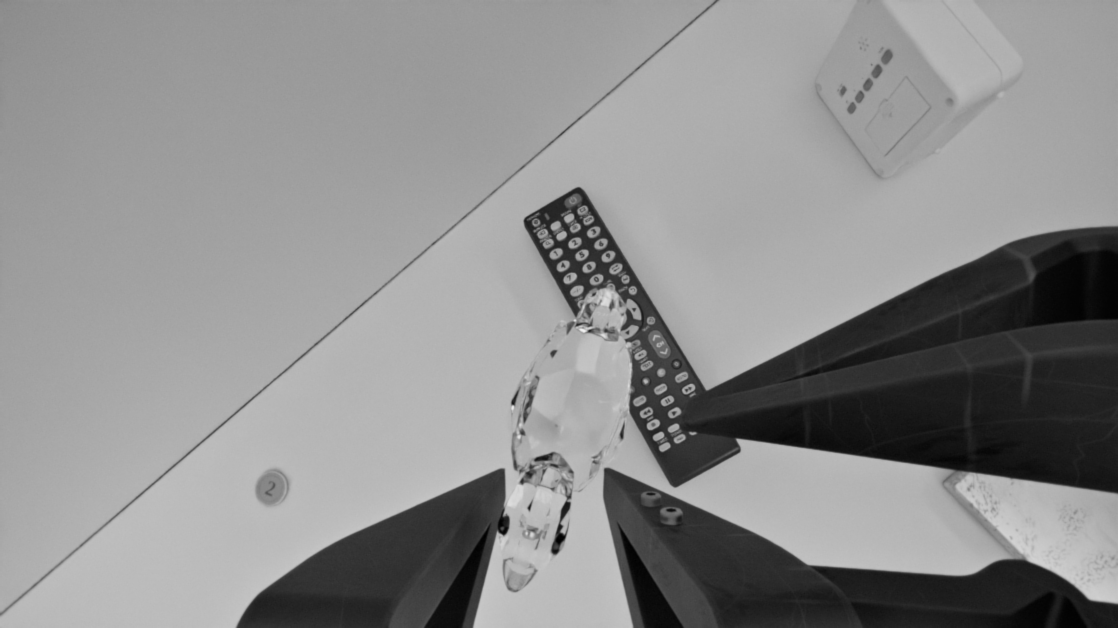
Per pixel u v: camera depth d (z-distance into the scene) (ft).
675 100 1.163
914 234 1.036
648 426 0.975
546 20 0.874
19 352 0.696
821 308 1.037
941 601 0.344
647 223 1.121
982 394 0.205
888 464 0.970
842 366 0.294
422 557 0.259
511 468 1.070
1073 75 1.046
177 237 0.721
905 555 0.939
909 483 0.959
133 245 0.686
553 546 0.366
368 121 0.788
